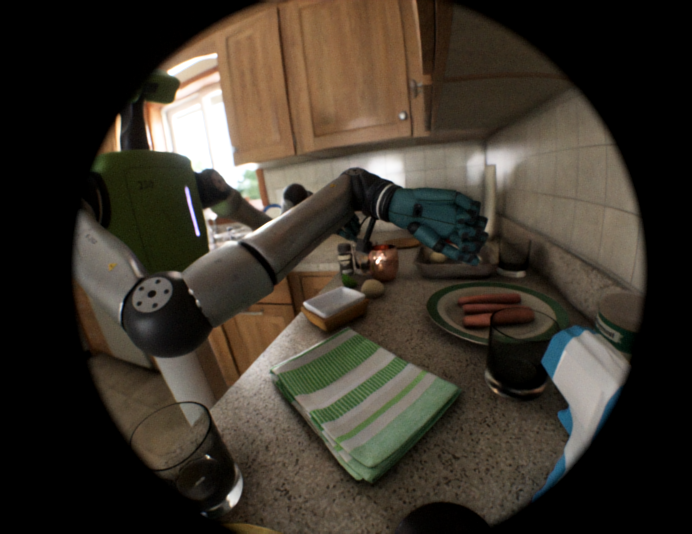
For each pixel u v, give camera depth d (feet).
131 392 5.251
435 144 4.260
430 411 0.939
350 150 4.132
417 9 0.722
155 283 0.756
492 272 2.347
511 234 2.933
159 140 5.730
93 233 0.848
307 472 0.808
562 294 1.743
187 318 0.764
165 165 1.639
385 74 3.207
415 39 2.993
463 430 0.898
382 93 3.298
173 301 0.743
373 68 3.204
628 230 1.047
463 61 1.144
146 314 0.699
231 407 1.118
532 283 2.018
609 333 0.729
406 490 0.720
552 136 1.804
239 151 4.100
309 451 0.887
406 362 1.255
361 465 0.767
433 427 0.931
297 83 3.501
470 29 0.826
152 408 4.793
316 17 3.091
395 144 3.973
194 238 1.929
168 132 5.906
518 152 2.616
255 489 0.751
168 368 1.942
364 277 2.596
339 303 1.891
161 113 5.657
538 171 2.152
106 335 5.788
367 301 1.802
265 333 4.141
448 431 0.904
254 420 1.041
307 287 3.687
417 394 1.065
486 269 2.152
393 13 2.865
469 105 1.980
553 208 1.921
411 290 2.165
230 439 0.950
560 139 1.683
